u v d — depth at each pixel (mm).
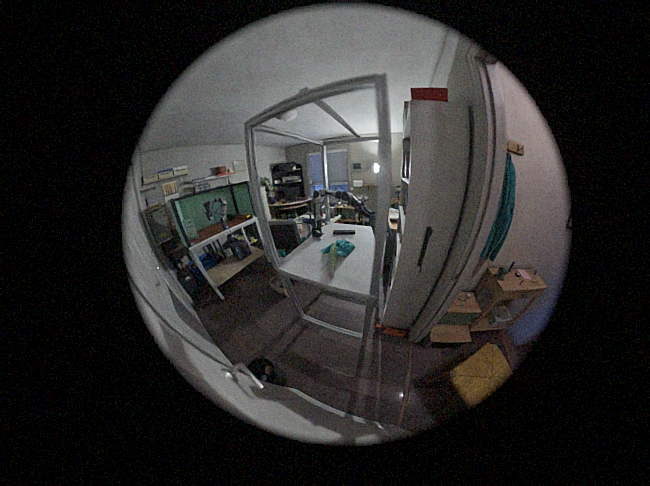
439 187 556
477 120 318
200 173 1600
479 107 278
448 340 684
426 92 420
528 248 532
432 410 292
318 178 3651
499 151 289
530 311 588
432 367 635
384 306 1349
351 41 401
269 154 3117
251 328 1005
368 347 923
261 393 200
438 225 624
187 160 1297
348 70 720
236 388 131
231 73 437
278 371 561
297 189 3723
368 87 294
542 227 426
